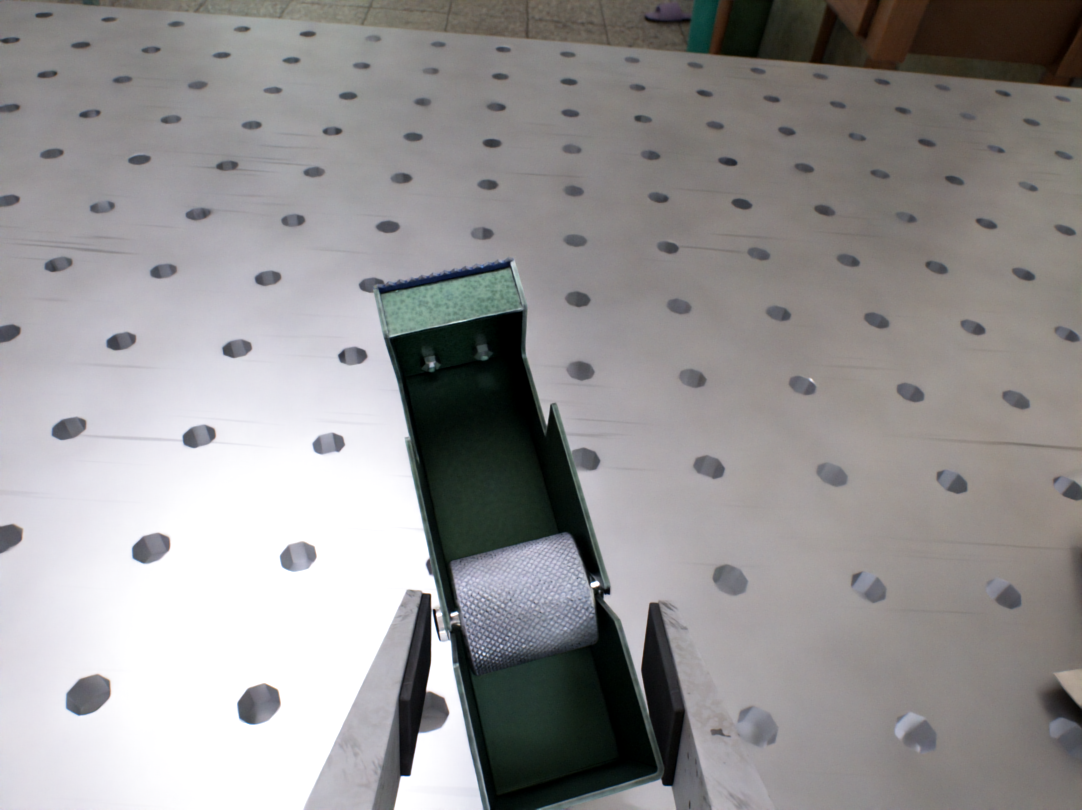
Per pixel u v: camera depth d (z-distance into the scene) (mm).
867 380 349
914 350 367
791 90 576
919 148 523
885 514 294
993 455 321
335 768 119
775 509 292
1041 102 600
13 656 230
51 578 249
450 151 470
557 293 377
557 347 348
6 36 543
